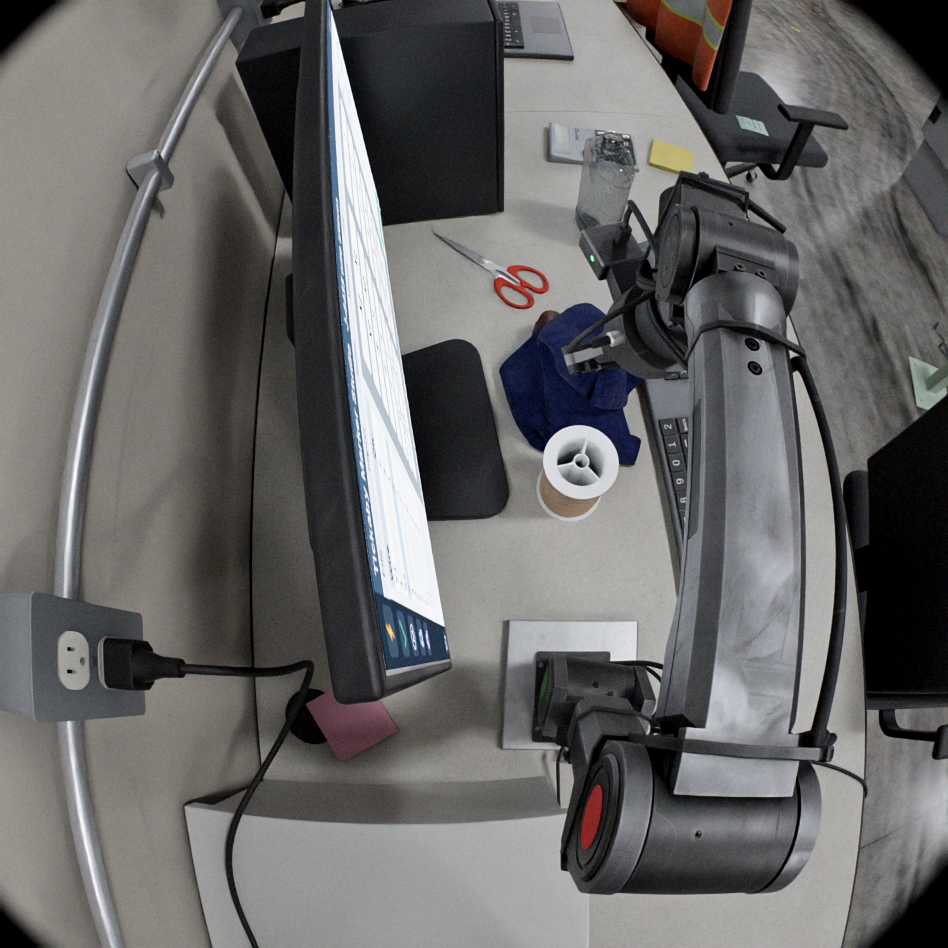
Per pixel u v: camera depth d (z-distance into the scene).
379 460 0.268
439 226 0.767
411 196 0.716
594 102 0.851
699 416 0.223
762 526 0.187
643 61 0.902
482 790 0.509
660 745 0.163
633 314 0.385
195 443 0.528
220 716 0.505
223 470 0.593
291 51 0.456
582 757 0.305
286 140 0.587
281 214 0.802
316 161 0.246
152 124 0.398
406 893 0.357
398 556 0.271
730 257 0.239
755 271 0.235
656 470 0.641
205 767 0.449
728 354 0.220
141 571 0.408
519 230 0.757
